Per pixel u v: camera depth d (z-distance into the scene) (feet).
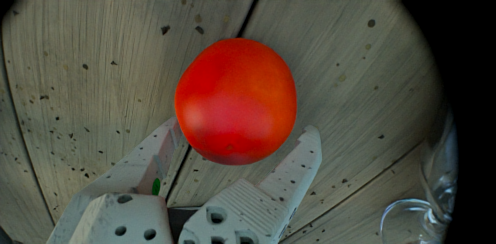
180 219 0.211
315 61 0.343
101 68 0.397
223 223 0.177
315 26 0.306
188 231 0.181
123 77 0.406
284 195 0.243
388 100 0.367
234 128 0.259
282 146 0.478
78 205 0.233
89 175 0.647
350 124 0.416
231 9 0.306
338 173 0.515
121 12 0.323
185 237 0.177
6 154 0.631
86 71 0.404
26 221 1.023
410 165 0.466
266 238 0.167
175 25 0.331
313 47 0.328
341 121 0.414
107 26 0.340
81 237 0.188
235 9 0.305
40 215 0.931
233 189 0.207
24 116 0.506
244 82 0.245
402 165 0.470
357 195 0.564
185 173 0.585
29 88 0.444
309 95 0.386
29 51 0.380
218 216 0.195
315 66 0.348
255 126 0.258
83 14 0.328
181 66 0.379
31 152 0.606
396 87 0.347
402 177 0.496
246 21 0.347
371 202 0.579
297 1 0.286
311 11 0.292
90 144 0.549
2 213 1.017
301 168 0.273
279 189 0.250
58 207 0.838
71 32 0.351
